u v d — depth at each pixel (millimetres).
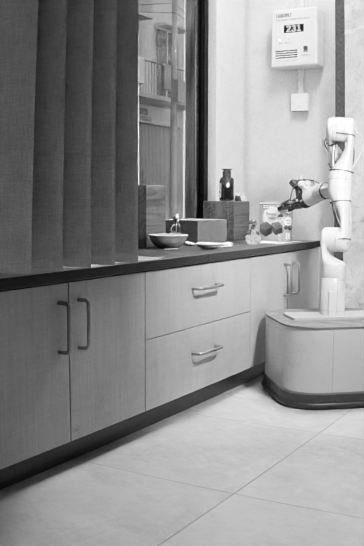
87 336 2068
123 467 2121
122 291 2257
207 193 3889
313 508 1825
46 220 1747
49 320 1981
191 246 3074
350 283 3551
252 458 2202
